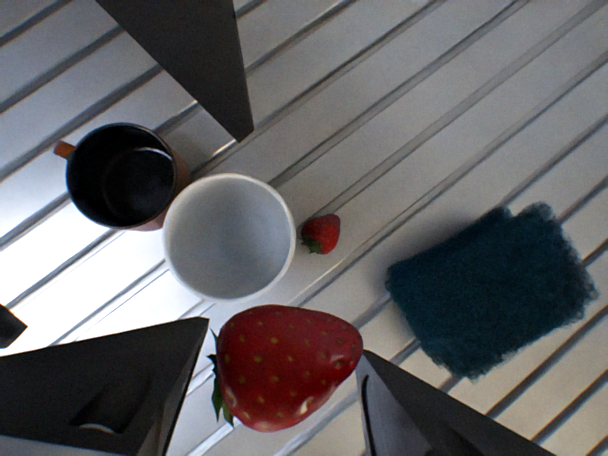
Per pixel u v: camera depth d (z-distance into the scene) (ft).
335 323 0.310
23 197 0.994
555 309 0.858
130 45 1.040
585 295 0.869
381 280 1.072
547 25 1.161
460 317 0.838
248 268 0.996
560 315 0.864
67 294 0.992
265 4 1.081
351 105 1.089
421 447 0.219
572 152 1.150
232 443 1.011
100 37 1.040
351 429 1.043
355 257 1.108
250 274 0.949
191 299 1.021
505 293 0.854
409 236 1.086
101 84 1.027
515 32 1.149
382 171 1.129
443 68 1.121
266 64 1.075
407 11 1.120
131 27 0.170
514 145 1.130
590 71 1.210
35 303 0.983
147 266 1.014
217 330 1.023
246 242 1.016
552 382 1.104
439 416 0.253
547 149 1.139
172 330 0.297
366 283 1.067
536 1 1.162
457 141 1.114
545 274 0.864
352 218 1.073
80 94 1.021
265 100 1.067
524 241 0.872
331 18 1.138
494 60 1.138
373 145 1.089
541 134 1.140
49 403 0.166
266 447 1.019
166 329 0.296
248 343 0.284
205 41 0.185
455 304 0.838
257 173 1.054
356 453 1.041
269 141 1.062
